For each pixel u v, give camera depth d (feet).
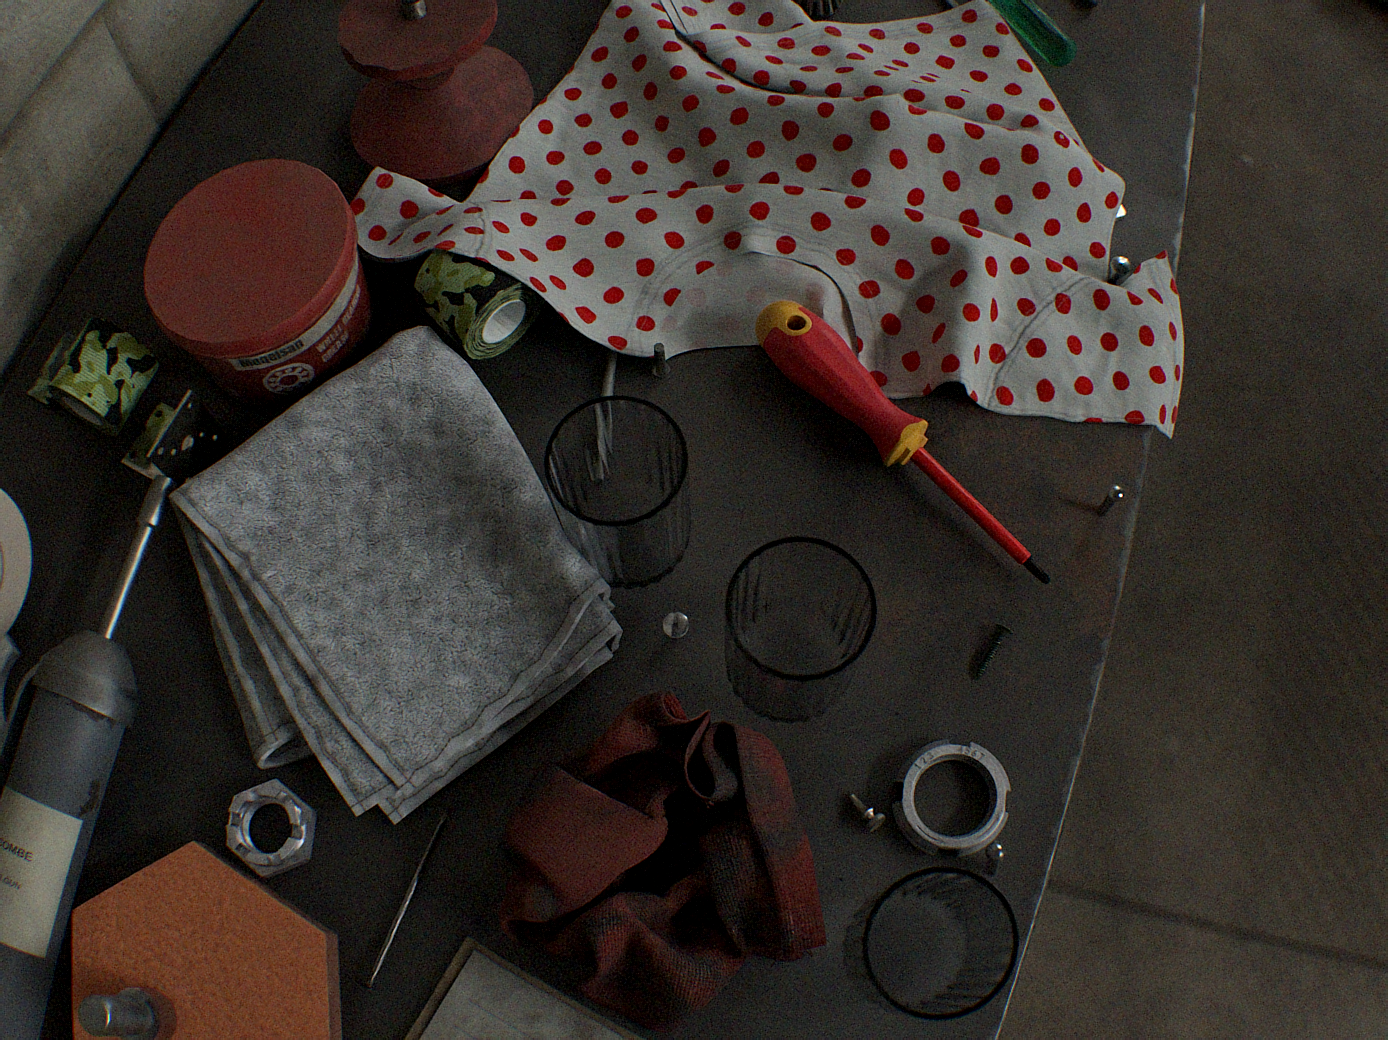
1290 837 4.634
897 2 2.620
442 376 2.040
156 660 1.965
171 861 1.756
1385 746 4.787
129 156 2.438
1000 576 2.037
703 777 1.784
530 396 2.181
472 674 1.872
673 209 2.276
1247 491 5.325
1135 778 4.772
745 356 2.215
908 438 2.038
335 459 1.997
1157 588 5.128
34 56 1.991
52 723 1.724
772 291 2.228
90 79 2.197
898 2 2.620
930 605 2.016
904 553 2.055
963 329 2.110
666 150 2.403
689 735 1.822
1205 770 4.777
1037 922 4.529
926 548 2.058
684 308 2.252
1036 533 2.070
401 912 1.781
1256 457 5.399
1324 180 6.148
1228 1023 4.303
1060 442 2.144
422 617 1.895
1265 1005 4.325
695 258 2.251
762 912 1.665
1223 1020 4.310
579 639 1.871
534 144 2.400
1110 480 2.112
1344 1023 4.260
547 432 2.150
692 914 1.757
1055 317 2.203
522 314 2.173
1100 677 1.964
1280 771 4.761
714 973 1.647
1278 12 6.756
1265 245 5.931
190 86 2.570
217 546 1.937
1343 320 5.741
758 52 2.447
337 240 1.982
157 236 1.998
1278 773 4.758
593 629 1.863
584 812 1.718
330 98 2.504
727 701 1.948
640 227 2.260
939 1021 1.724
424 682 1.858
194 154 2.448
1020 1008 4.379
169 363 2.219
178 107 2.555
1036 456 2.132
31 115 2.057
